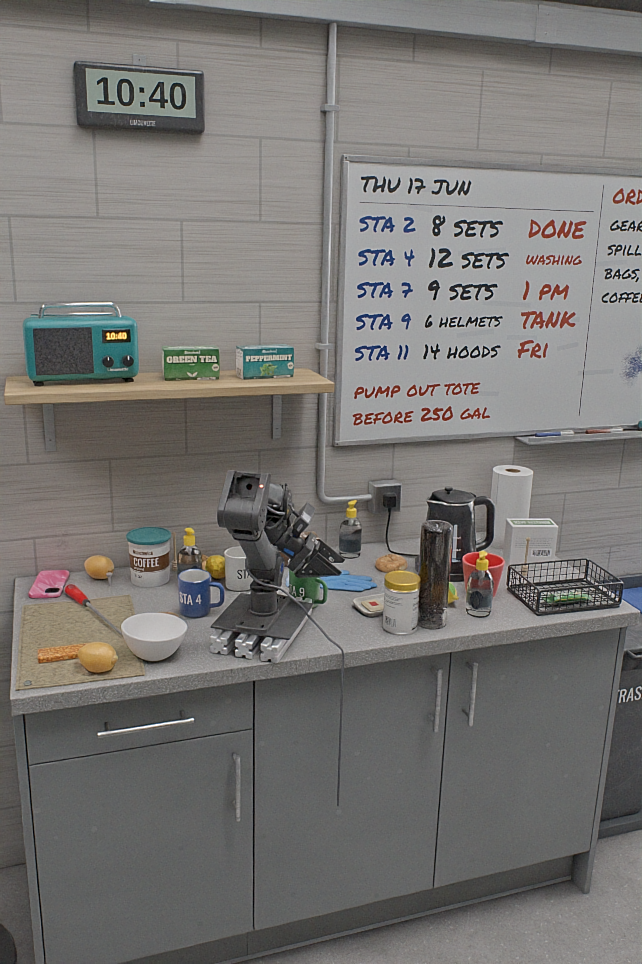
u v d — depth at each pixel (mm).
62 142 1990
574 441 2585
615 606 2156
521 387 2556
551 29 2228
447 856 2226
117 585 2210
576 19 2243
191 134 2074
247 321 2248
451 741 2120
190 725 1872
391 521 2559
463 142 2297
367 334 2352
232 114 2091
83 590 2176
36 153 1979
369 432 2438
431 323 2404
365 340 2355
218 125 2088
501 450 2611
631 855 2593
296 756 1985
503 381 2531
